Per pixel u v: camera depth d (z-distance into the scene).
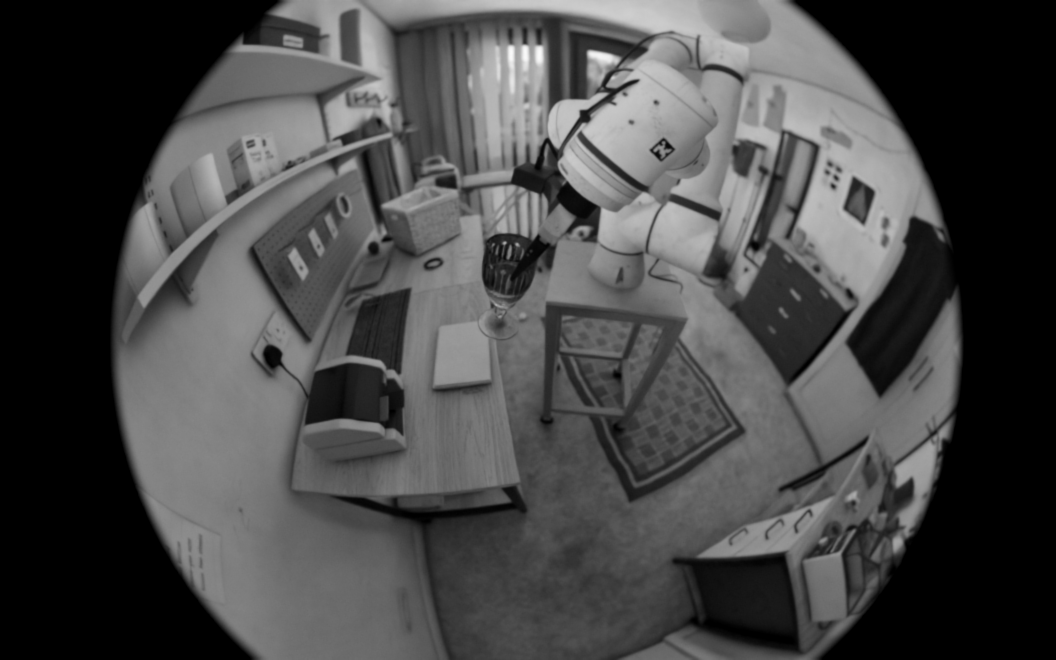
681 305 0.757
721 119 0.371
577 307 0.766
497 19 0.964
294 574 0.239
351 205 0.853
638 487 1.160
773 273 1.481
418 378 0.590
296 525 0.336
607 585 0.832
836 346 0.919
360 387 0.426
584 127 0.211
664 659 0.401
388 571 0.607
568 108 0.295
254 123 0.211
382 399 0.442
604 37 1.198
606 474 1.224
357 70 0.383
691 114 0.144
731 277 2.389
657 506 1.081
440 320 0.721
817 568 0.184
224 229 0.241
